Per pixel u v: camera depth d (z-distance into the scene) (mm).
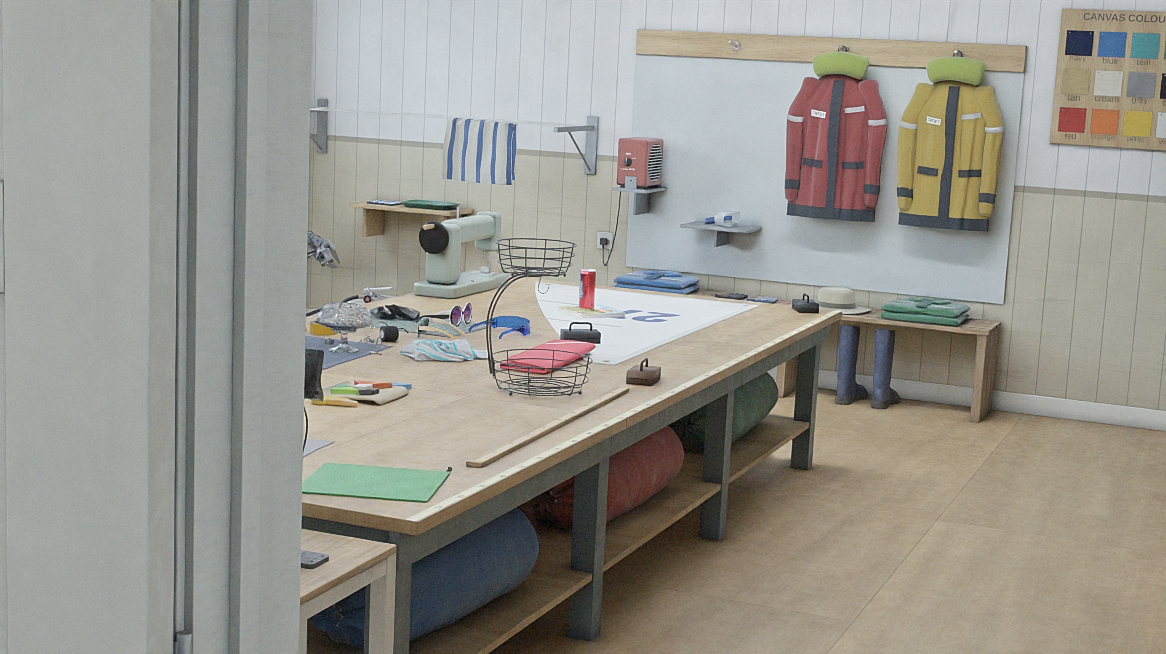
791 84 7919
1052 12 7420
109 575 1216
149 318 1179
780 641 4506
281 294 1340
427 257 6246
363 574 3171
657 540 5392
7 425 1217
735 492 6038
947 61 7490
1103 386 7546
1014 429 7336
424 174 8765
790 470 6403
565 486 4718
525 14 8419
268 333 1328
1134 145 7341
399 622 3402
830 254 7953
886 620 4719
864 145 7704
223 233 1257
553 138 8449
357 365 4844
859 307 7798
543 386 4470
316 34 8910
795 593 4920
